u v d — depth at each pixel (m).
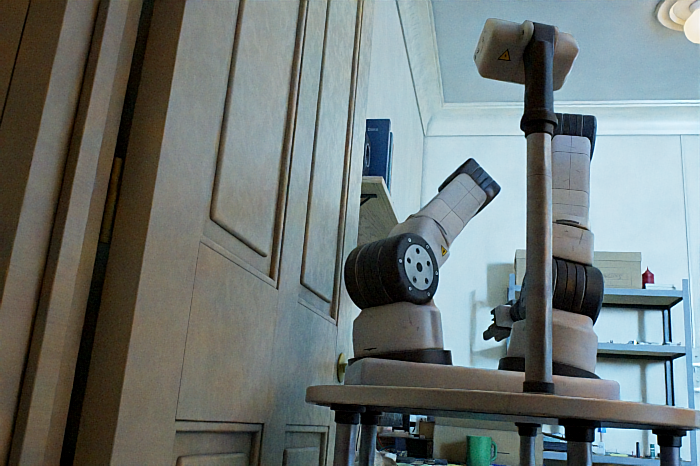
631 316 4.524
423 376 1.004
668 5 3.685
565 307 1.129
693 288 4.497
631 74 4.441
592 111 4.887
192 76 0.752
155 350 0.680
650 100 4.754
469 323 4.718
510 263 4.780
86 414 0.623
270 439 1.010
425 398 0.780
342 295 1.432
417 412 1.006
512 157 4.997
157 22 0.735
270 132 1.014
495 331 1.647
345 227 1.455
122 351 0.633
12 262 0.540
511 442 2.209
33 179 0.563
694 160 4.735
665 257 4.589
